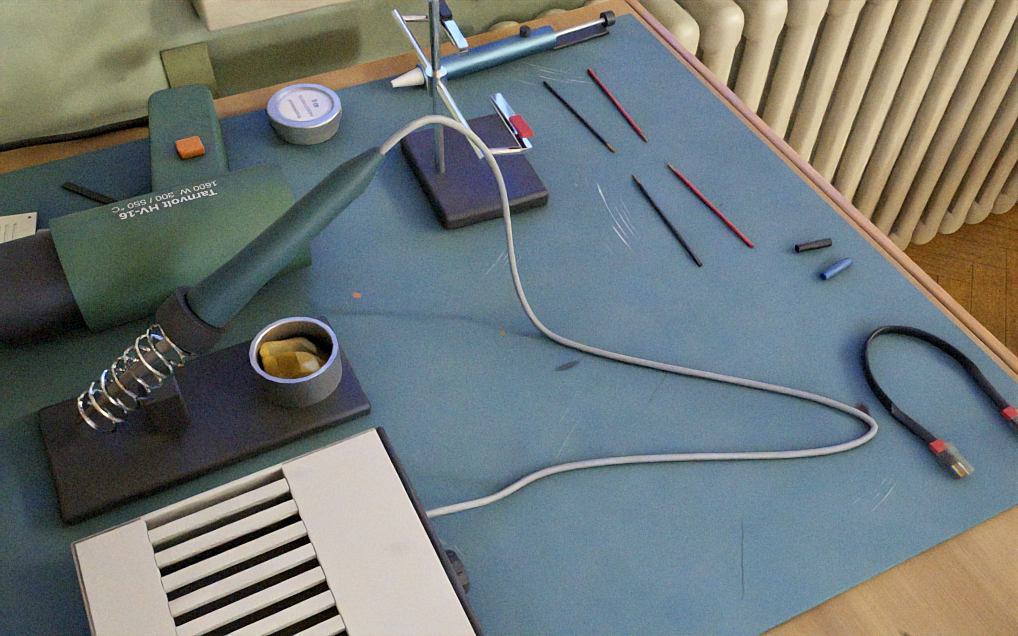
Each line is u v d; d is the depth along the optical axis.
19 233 0.665
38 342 0.610
